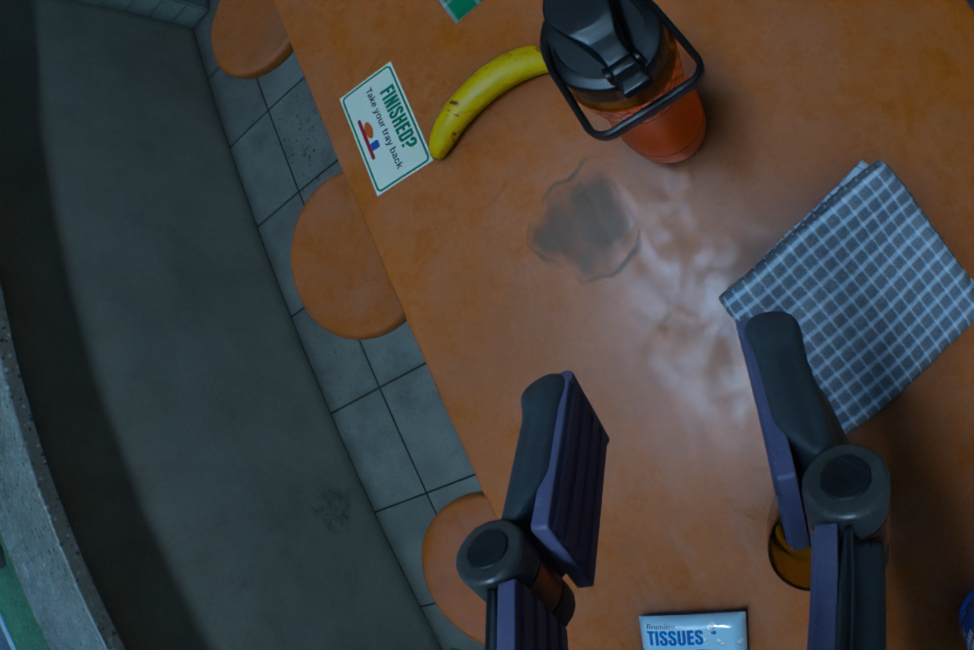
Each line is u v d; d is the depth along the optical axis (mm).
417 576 1644
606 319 536
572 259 539
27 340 961
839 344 393
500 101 537
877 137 403
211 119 1637
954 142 372
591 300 538
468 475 1512
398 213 606
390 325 997
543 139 528
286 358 1593
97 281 1150
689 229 489
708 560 533
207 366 1354
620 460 554
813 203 440
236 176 1660
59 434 970
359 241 996
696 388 512
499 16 519
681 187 485
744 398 495
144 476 1109
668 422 528
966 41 341
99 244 1178
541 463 122
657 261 506
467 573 110
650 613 567
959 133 368
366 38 584
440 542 1032
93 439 1034
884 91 390
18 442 842
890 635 464
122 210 1261
